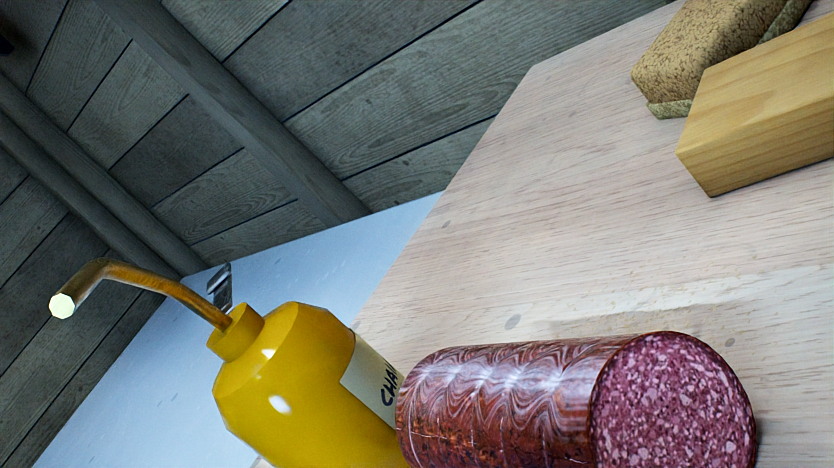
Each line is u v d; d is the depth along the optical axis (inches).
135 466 37.09
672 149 18.29
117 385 52.21
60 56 57.24
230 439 30.91
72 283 10.67
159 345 51.43
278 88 44.99
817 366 10.91
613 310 15.56
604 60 25.31
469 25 33.54
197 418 35.56
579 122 23.24
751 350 12.11
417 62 37.11
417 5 34.24
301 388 14.61
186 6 43.56
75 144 68.88
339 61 40.16
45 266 69.66
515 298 18.66
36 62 60.47
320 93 43.19
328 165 48.52
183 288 14.62
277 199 55.73
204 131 53.85
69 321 70.10
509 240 21.05
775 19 17.78
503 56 33.88
